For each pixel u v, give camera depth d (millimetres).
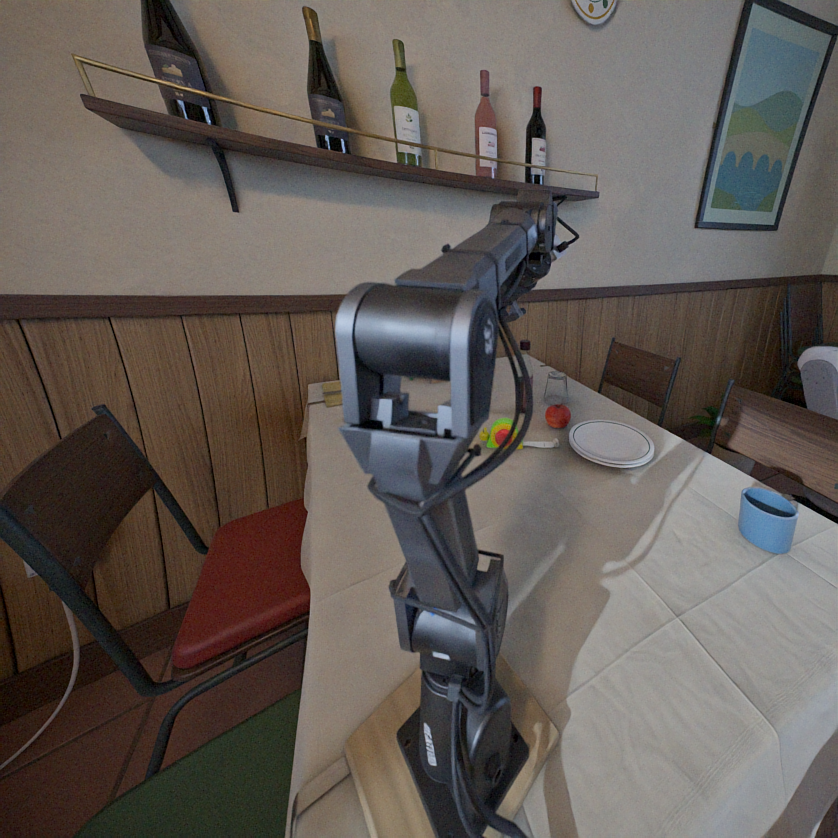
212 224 1081
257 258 1138
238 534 1042
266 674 1195
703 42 1761
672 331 2173
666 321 2126
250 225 1115
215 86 1035
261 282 1155
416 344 215
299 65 1097
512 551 603
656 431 998
